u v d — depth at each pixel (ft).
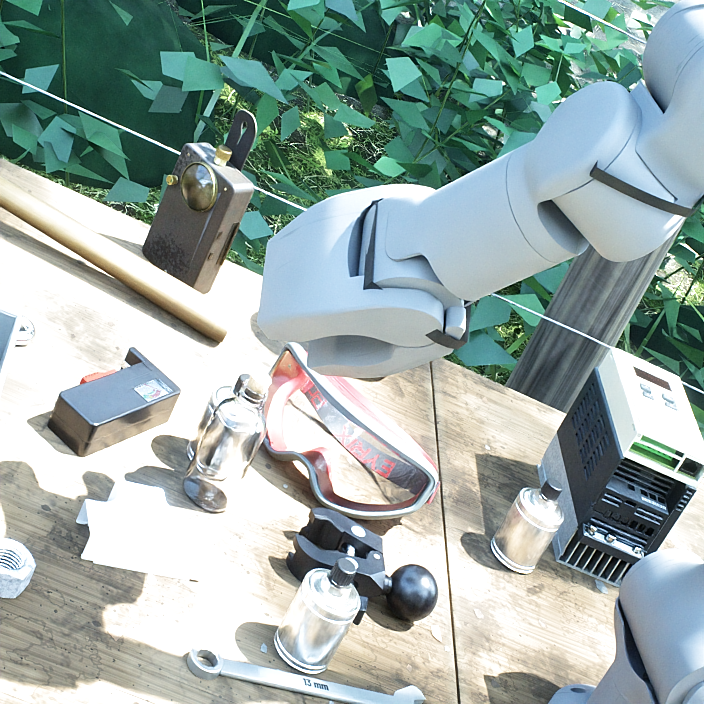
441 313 2.803
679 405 3.958
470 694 3.275
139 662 2.873
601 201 2.481
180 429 3.576
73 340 3.669
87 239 3.900
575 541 3.885
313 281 2.858
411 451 3.539
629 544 3.859
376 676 3.174
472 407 4.374
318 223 2.923
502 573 3.729
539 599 3.713
